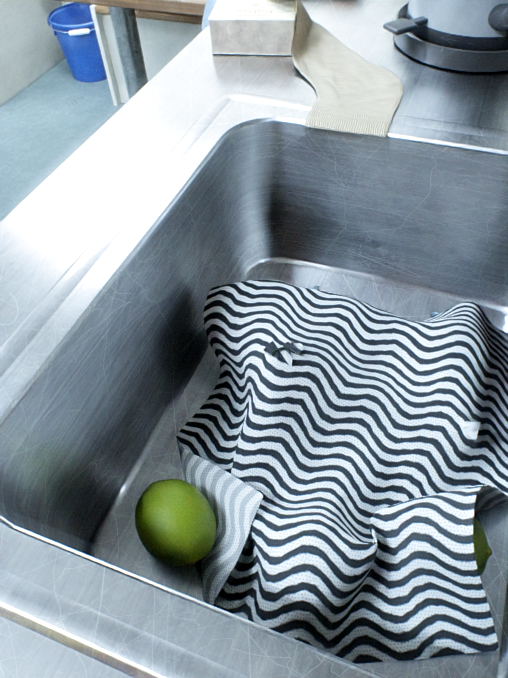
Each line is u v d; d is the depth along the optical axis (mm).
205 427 531
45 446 385
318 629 387
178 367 553
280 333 494
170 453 517
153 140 549
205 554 427
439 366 507
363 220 608
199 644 257
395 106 568
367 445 482
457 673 394
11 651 261
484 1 571
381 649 405
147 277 465
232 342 515
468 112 558
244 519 432
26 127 2402
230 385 539
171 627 262
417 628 407
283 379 471
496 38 593
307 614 383
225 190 572
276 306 522
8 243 455
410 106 571
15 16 2483
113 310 428
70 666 256
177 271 511
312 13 739
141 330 473
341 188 591
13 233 463
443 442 477
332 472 469
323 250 655
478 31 591
